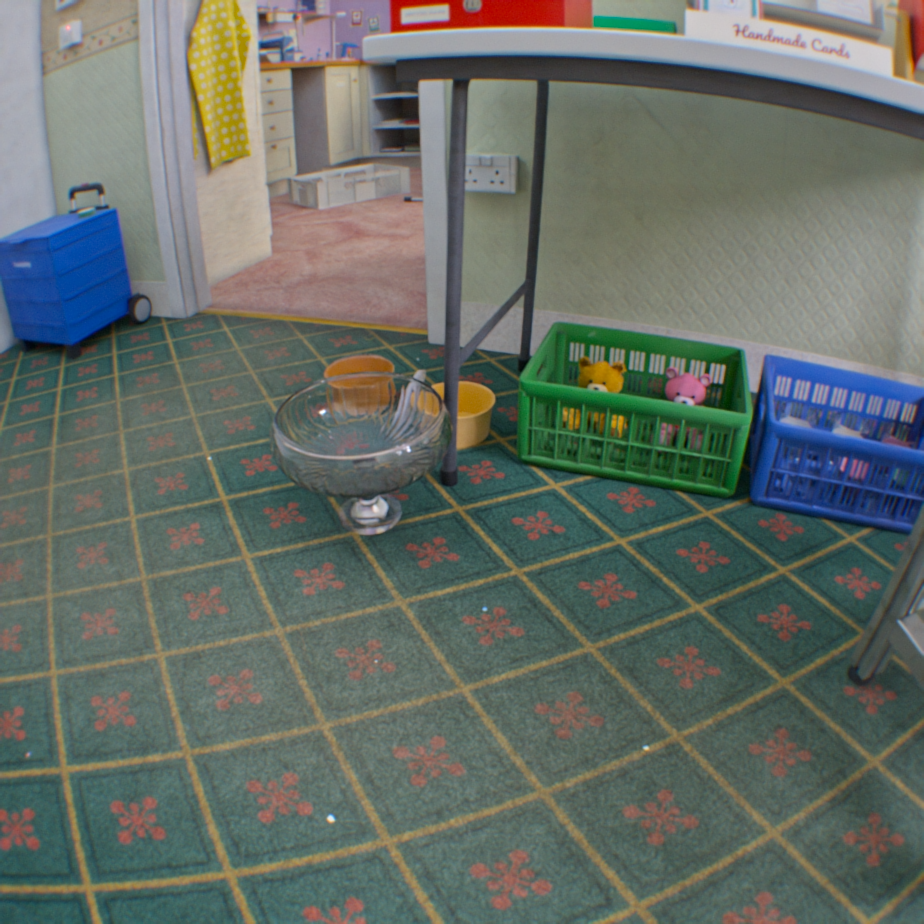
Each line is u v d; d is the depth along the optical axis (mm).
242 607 895
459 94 796
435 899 536
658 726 713
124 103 1609
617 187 1327
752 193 1223
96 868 517
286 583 941
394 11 760
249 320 1883
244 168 2227
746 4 831
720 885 521
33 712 691
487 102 1320
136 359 1680
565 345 1360
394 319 1837
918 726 644
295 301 2009
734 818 590
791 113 1099
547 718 735
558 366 1372
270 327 1823
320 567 972
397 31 775
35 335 1724
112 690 745
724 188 1242
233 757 677
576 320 1520
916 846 498
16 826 536
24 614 847
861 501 987
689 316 1419
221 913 501
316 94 3958
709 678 769
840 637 801
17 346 1864
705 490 1093
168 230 1782
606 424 1095
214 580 942
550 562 976
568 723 727
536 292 1524
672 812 609
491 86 1297
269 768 669
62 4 1437
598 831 598
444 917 517
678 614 871
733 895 508
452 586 937
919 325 1205
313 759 684
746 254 1297
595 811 621
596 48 673
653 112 1211
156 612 877
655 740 696
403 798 643
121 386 1535
